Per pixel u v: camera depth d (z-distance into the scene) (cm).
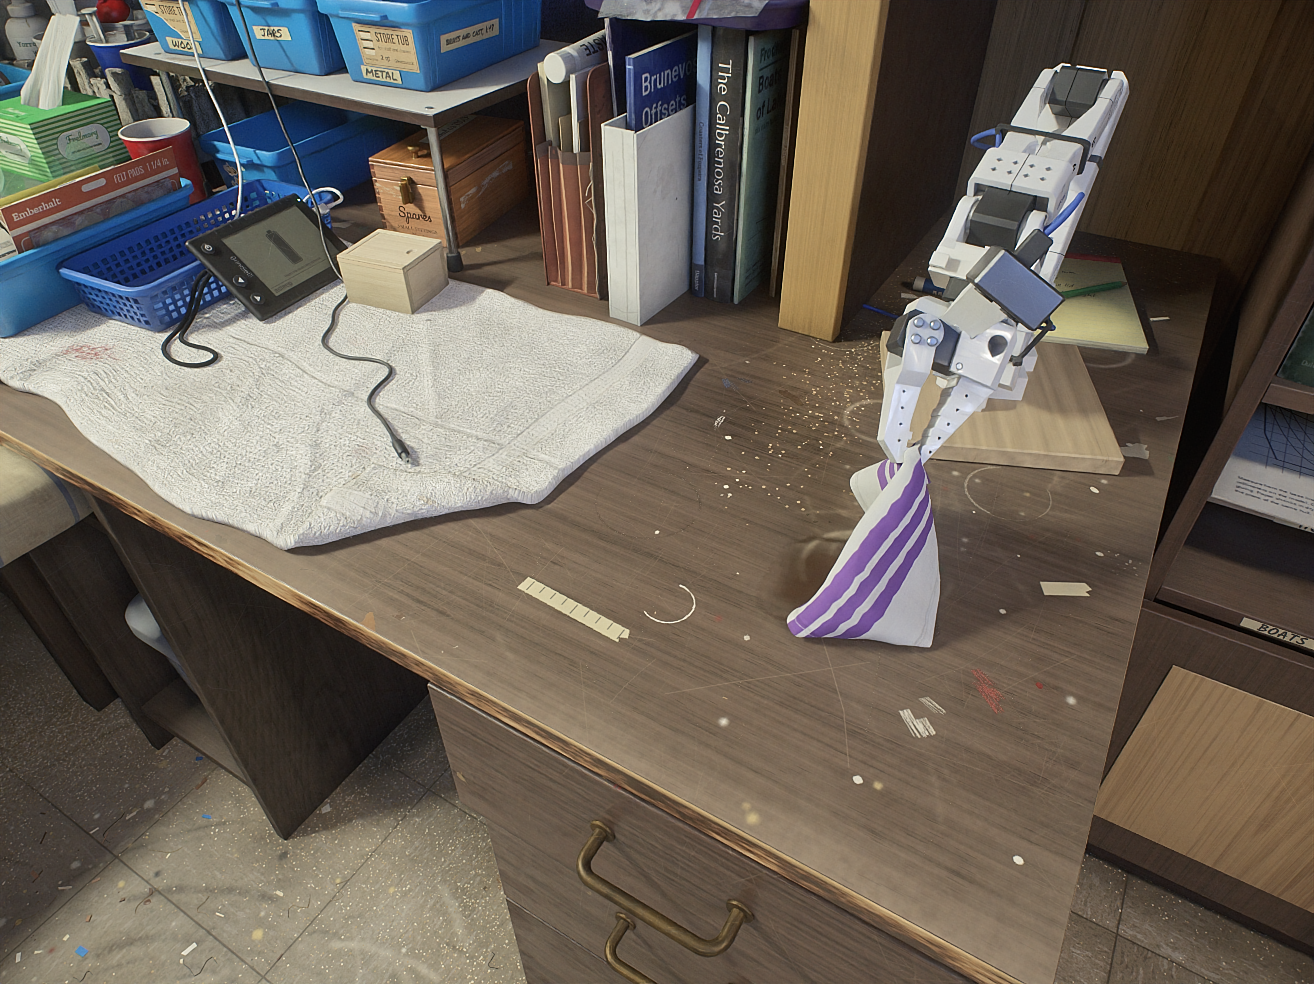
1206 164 92.8
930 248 99.1
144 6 98.2
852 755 48.3
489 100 89.2
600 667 53.2
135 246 90.5
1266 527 95.0
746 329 85.1
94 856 121.0
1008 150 54.0
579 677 52.6
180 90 119.7
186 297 89.5
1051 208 52.4
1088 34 91.8
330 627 115.7
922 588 54.6
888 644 54.4
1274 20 83.5
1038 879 42.9
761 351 81.9
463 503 63.1
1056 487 66.2
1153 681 93.0
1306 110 86.0
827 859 43.7
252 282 85.7
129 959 110.5
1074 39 92.9
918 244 100.0
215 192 113.7
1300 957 109.8
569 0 106.1
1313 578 89.0
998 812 45.6
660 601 57.4
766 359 80.7
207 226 104.0
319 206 94.3
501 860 72.7
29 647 150.0
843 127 70.8
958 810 45.7
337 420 72.8
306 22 89.7
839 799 46.3
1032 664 53.1
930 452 53.8
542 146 83.3
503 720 52.6
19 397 76.6
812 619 53.4
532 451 69.3
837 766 47.8
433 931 112.9
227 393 75.7
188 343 81.8
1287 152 88.6
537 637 55.0
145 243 92.6
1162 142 93.7
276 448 69.8
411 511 62.5
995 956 40.1
